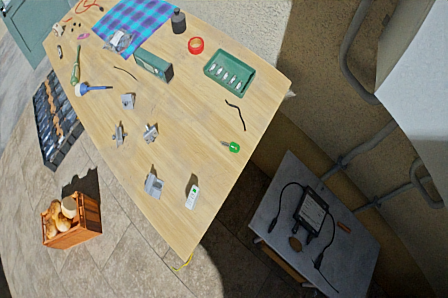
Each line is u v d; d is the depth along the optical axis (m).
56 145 1.165
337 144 0.660
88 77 0.602
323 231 0.690
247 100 0.567
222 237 1.160
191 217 0.461
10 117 1.451
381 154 0.507
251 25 0.604
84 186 1.227
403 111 0.223
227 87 0.564
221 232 1.170
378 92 0.251
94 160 1.293
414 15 0.141
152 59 0.544
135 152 0.510
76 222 0.944
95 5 0.778
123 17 0.708
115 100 0.565
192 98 0.565
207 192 0.481
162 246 1.132
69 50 0.666
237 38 0.690
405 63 0.177
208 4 0.658
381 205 0.627
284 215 0.712
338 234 0.684
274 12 0.508
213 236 1.161
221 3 0.617
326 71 0.512
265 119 0.548
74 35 0.702
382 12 0.268
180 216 0.461
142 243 1.131
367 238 0.671
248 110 0.556
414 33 0.140
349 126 0.565
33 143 1.331
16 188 1.171
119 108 0.555
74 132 1.296
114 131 0.530
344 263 0.645
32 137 1.353
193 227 0.454
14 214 1.086
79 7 0.797
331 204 0.724
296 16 0.466
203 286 1.065
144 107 0.555
